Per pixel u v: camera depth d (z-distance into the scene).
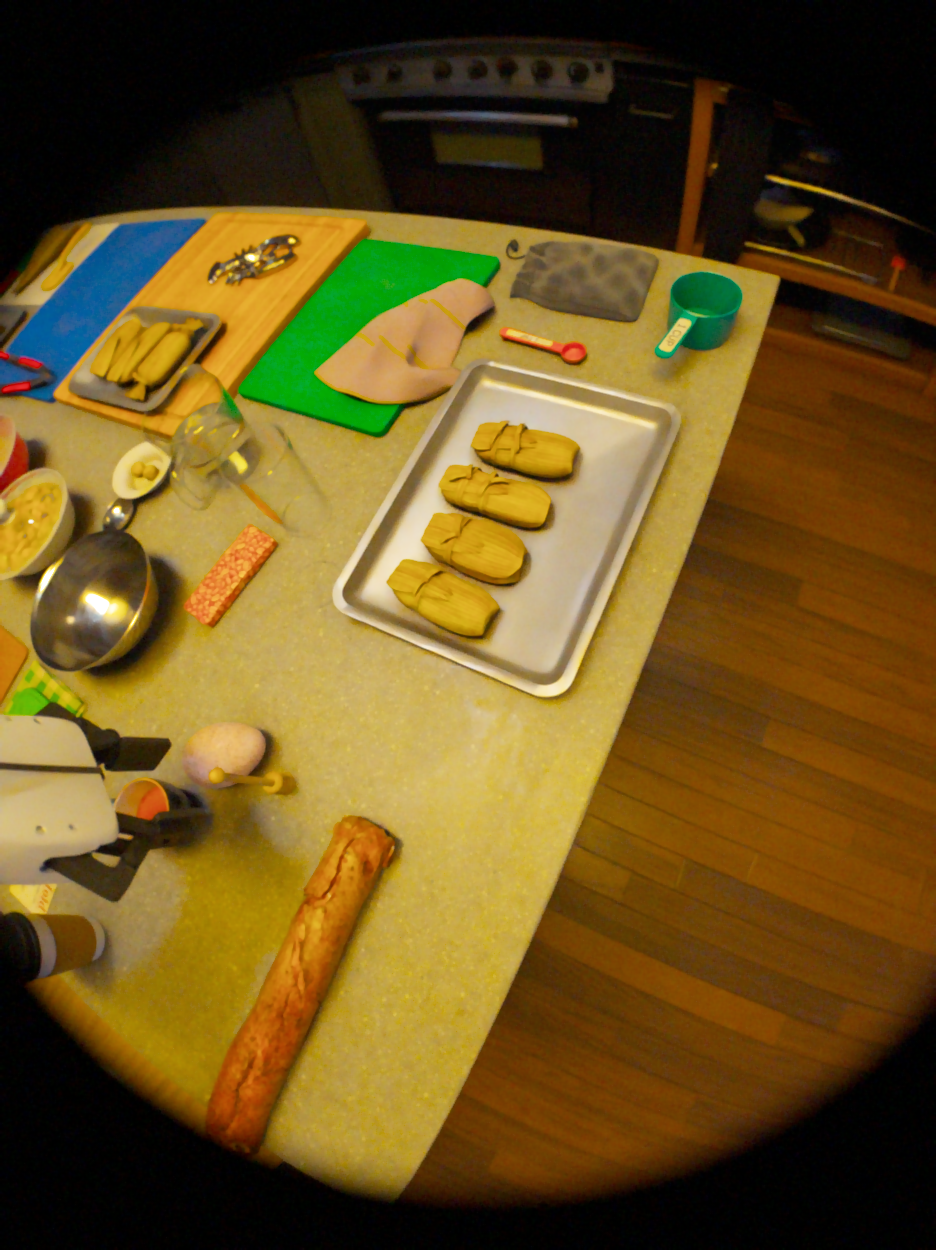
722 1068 1.046
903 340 1.568
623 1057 1.089
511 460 0.532
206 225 0.824
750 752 1.286
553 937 1.207
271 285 0.716
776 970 1.104
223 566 0.555
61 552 0.594
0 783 0.237
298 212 0.818
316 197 1.895
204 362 0.676
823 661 1.333
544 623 0.492
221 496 0.609
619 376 0.583
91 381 0.708
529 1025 1.143
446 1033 0.386
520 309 0.645
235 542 0.564
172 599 0.568
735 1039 1.065
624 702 0.458
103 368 0.680
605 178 1.476
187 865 0.462
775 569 1.440
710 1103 1.019
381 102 1.482
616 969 1.161
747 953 1.128
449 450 0.579
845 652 1.332
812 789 1.231
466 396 0.594
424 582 0.488
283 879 0.446
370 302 0.675
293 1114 0.374
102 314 0.792
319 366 0.644
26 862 0.234
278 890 0.443
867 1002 1.038
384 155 1.682
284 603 0.544
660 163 1.311
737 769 1.277
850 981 1.064
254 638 0.535
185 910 0.447
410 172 1.709
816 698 1.304
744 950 1.132
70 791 0.271
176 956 0.433
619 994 1.140
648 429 0.550
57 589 0.540
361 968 0.412
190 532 0.598
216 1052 0.399
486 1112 1.083
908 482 1.469
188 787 0.489
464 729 0.470
